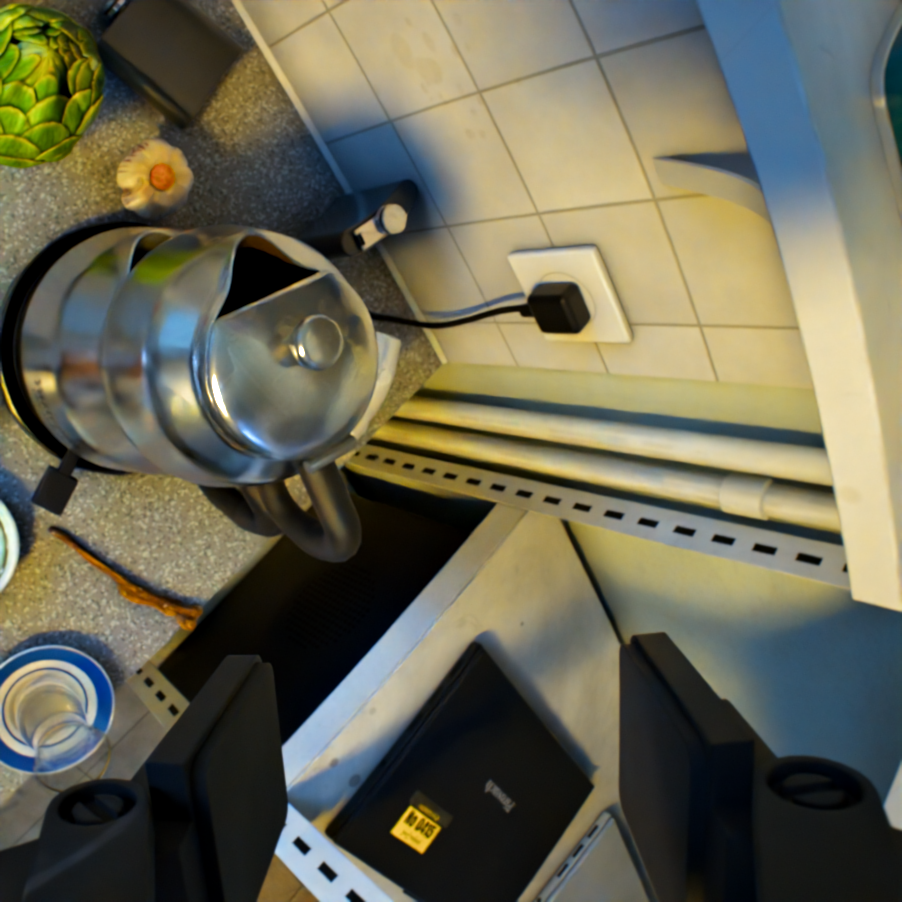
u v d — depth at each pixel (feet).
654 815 0.294
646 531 2.078
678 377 1.764
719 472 1.912
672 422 1.927
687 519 2.024
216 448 1.117
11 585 1.756
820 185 0.600
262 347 1.056
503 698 2.363
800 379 1.486
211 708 0.322
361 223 1.877
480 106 1.644
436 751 2.211
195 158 1.944
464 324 2.271
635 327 1.763
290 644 2.925
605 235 1.641
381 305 2.326
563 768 2.609
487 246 1.959
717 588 2.254
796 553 1.722
